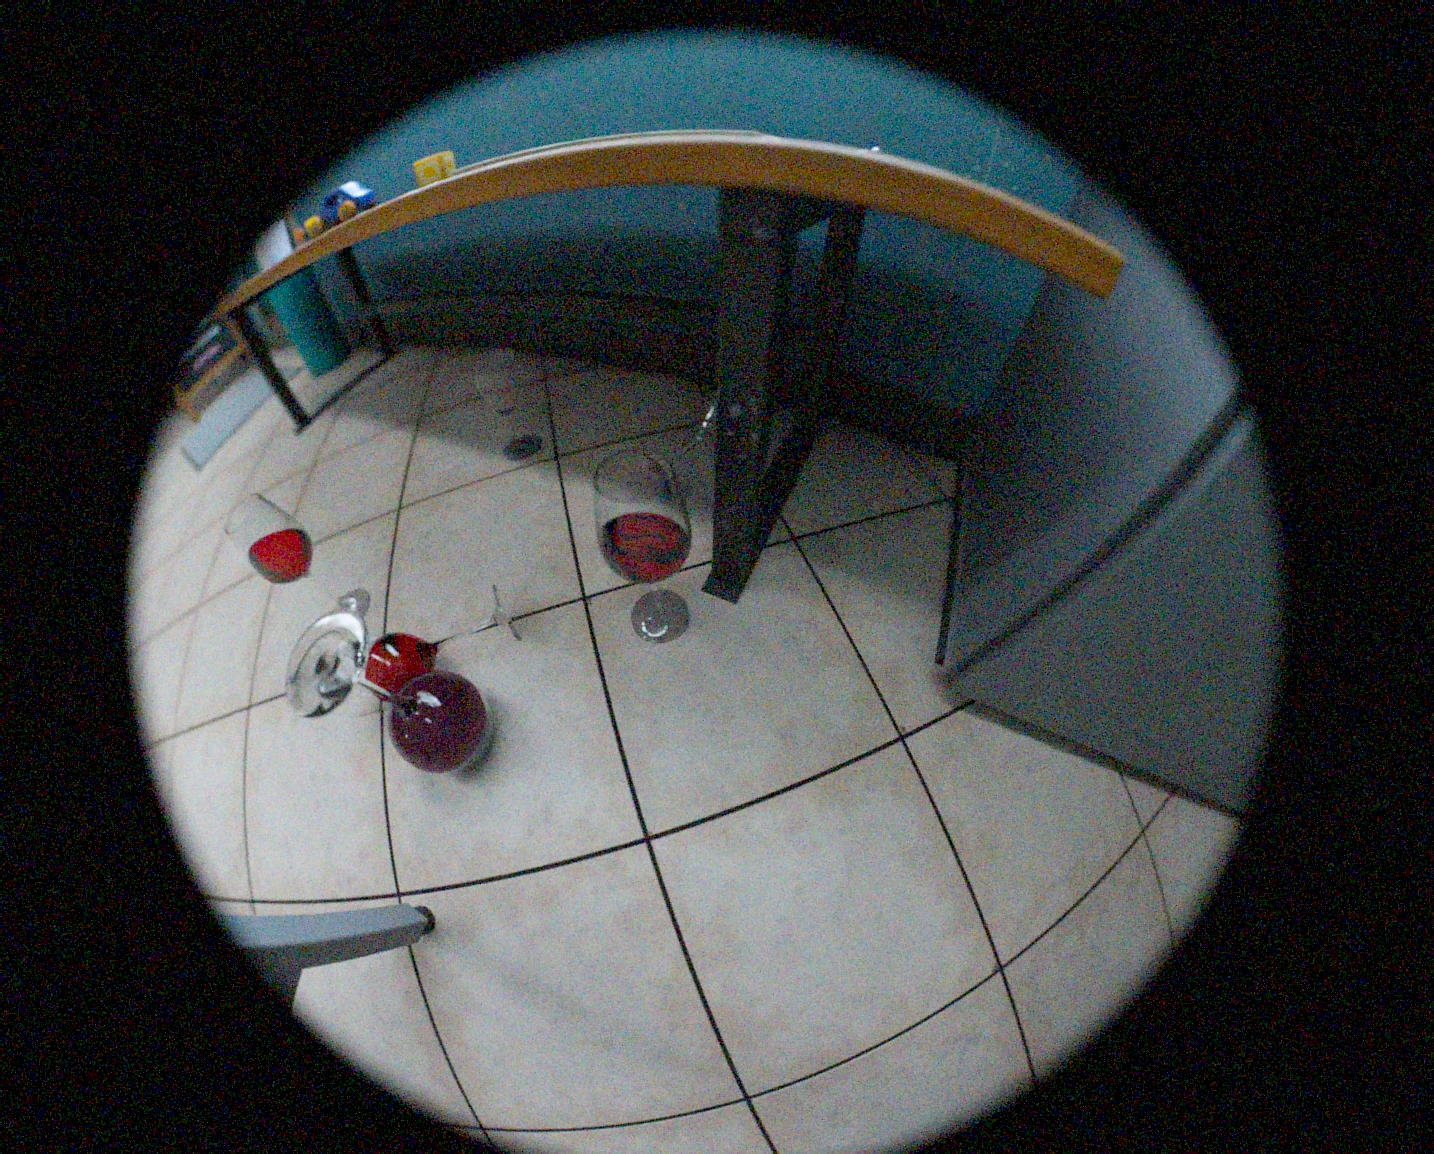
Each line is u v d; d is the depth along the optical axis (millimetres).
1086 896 316
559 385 779
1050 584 259
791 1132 211
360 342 1041
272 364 610
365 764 396
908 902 340
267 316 1077
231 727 393
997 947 303
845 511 598
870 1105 222
